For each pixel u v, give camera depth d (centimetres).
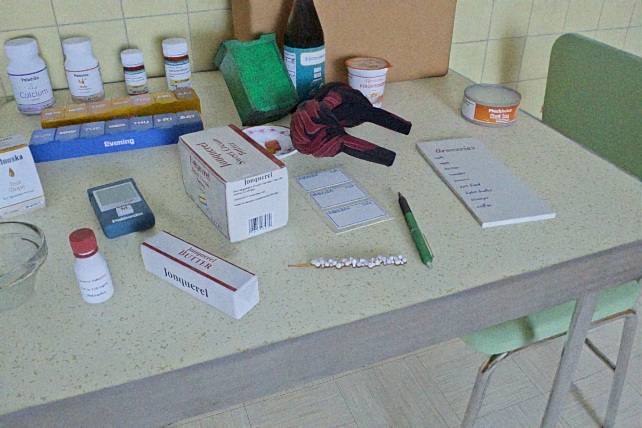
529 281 51.9
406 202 61.0
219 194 53.6
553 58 105.4
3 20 85.4
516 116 81.3
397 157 72.0
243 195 53.2
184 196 63.4
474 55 122.5
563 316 88.5
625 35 136.1
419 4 89.6
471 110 80.8
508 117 79.8
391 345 49.1
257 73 76.3
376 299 48.9
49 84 83.5
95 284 46.7
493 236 57.1
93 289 46.9
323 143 64.9
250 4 80.0
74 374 41.3
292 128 67.0
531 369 137.0
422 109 85.8
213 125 80.2
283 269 52.3
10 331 45.0
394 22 89.6
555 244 55.9
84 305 47.8
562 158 72.2
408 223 57.8
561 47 102.4
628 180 67.4
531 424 123.3
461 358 140.1
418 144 73.9
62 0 87.2
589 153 73.6
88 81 84.7
